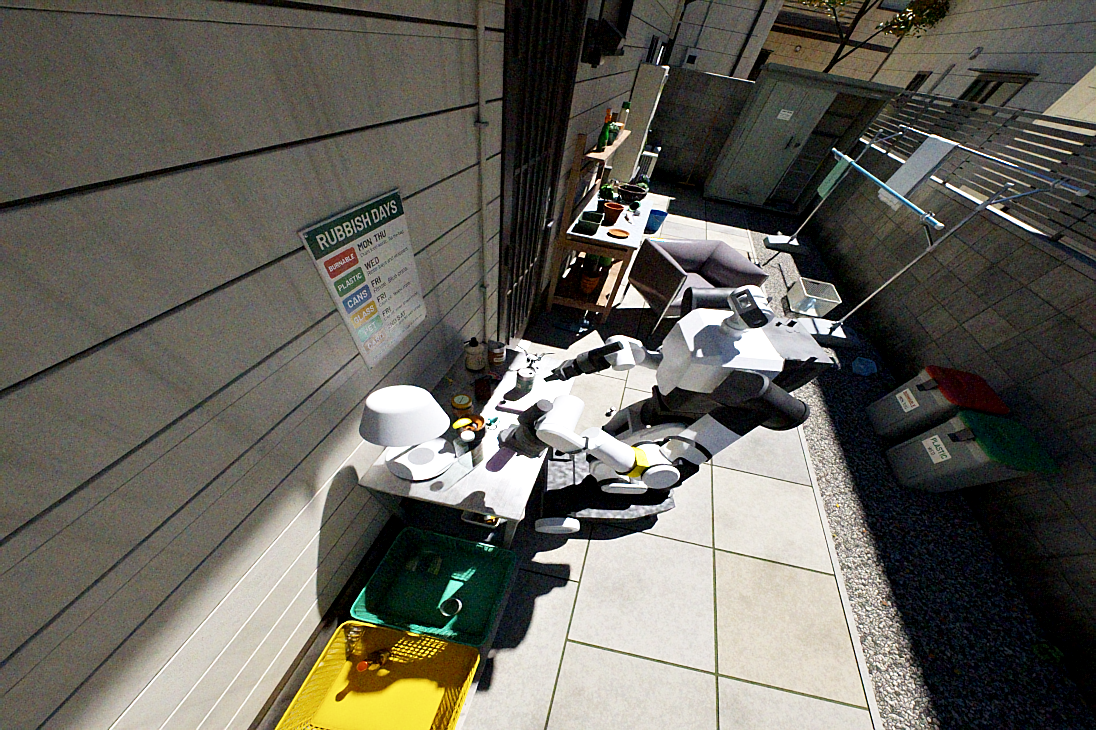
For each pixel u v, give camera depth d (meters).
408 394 0.811
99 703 0.532
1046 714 1.470
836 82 4.486
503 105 1.044
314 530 0.917
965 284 2.743
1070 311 2.062
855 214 4.492
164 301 0.425
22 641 0.414
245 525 0.682
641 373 2.635
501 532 1.480
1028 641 1.666
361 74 0.566
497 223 1.345
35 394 0.351
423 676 1.225
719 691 1.374
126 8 0.317
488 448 1.125
